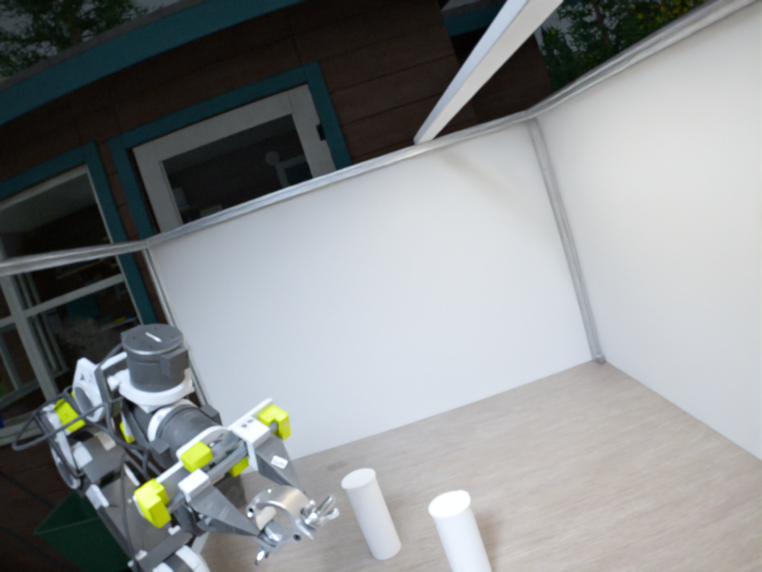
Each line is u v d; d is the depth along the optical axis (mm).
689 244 705
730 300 643
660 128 682
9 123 2157
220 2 1847
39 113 2160
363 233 1168
